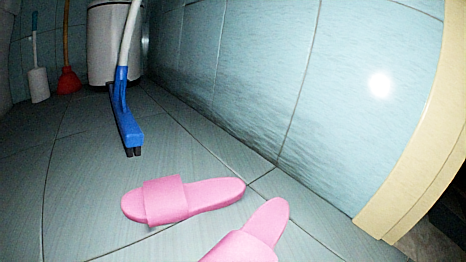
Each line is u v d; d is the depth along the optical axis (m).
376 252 0.148
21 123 0.245
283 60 0.235
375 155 0.167
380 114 0.152
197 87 0.429
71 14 0.388
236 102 0.335
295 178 0.272
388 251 0.145
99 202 0.168
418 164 0.118
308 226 0.193
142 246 0.140
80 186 0.177
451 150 0.080
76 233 0.121
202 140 0.337
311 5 0.171
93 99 0.449
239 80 0.314
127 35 0.278
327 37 0.174
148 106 0.447
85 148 0.246
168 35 0.495
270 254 0.128
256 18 0.243
